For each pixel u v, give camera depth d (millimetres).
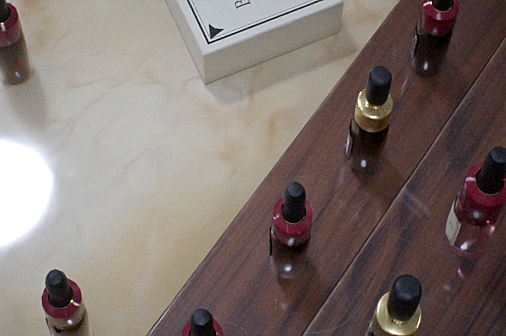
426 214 598
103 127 740
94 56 768
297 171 691
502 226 595
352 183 687
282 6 748
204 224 705
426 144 702
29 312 674
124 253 694
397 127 708
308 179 688
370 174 690
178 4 749
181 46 774
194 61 762
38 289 681
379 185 687
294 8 747
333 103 716
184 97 753
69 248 695
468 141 621
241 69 762
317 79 762
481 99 635
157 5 791
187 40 761
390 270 581
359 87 723
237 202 713
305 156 696
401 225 594
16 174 721
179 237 700
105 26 781
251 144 735
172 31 780
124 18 785
